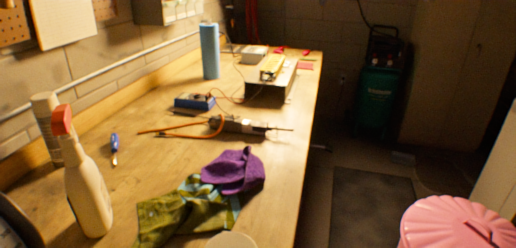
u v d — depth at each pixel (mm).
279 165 775
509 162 1490
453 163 2343
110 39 995
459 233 860
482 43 2035
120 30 1040
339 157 2401
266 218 604
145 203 627
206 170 719
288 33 2808
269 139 897
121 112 1046
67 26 763
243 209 626
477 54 2081
